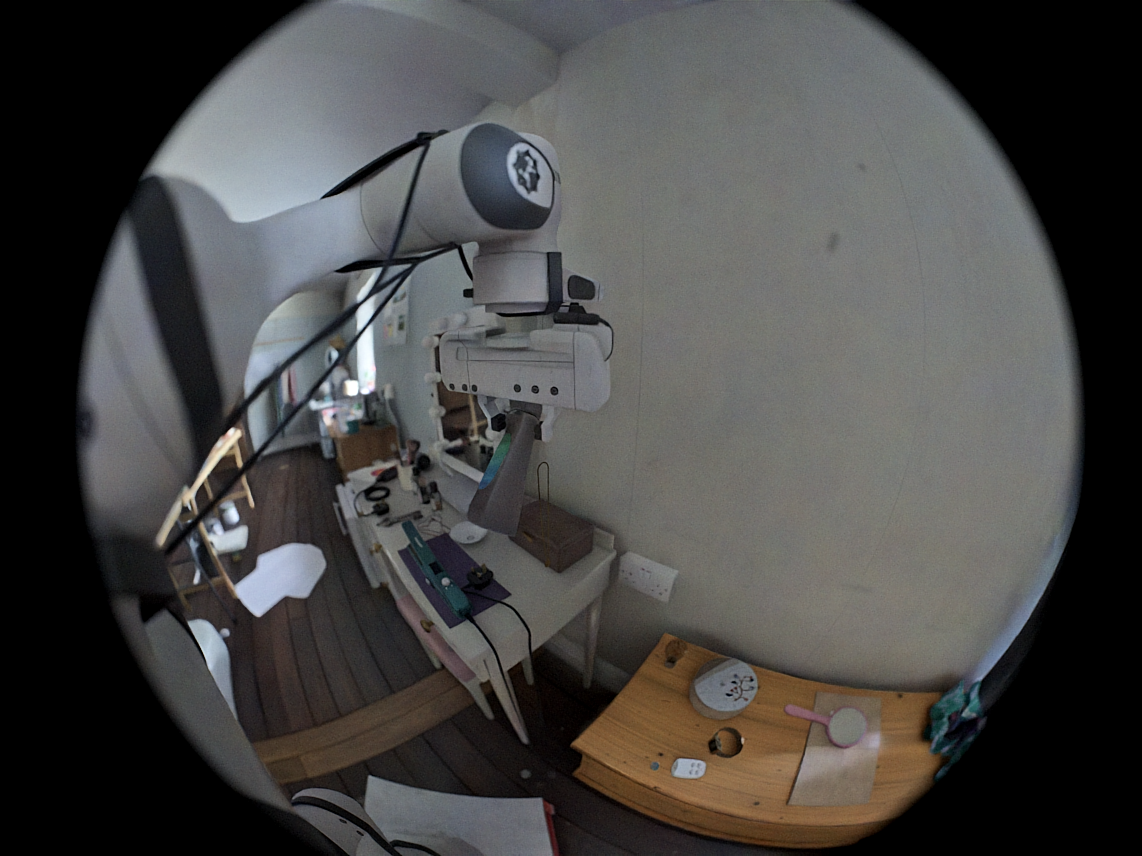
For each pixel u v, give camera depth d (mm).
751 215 382
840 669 337
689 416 547
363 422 1665
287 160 534
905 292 236
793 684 363
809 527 415
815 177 275
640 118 435
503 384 298
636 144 467
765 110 266
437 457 1253
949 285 162
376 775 280
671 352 546
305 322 2980
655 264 526
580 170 575
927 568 231
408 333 1400
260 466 2348
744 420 479
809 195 298
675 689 436
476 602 488
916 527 262
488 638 410
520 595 526
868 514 335
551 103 563
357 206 136
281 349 2797
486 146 117
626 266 567
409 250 183
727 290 451
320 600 987
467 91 623
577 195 599
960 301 152
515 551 670
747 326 444
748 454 482
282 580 980
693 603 597
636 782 239
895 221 203
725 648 548
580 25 312
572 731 653
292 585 981
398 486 950
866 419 330
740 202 385
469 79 448
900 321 257
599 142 519
